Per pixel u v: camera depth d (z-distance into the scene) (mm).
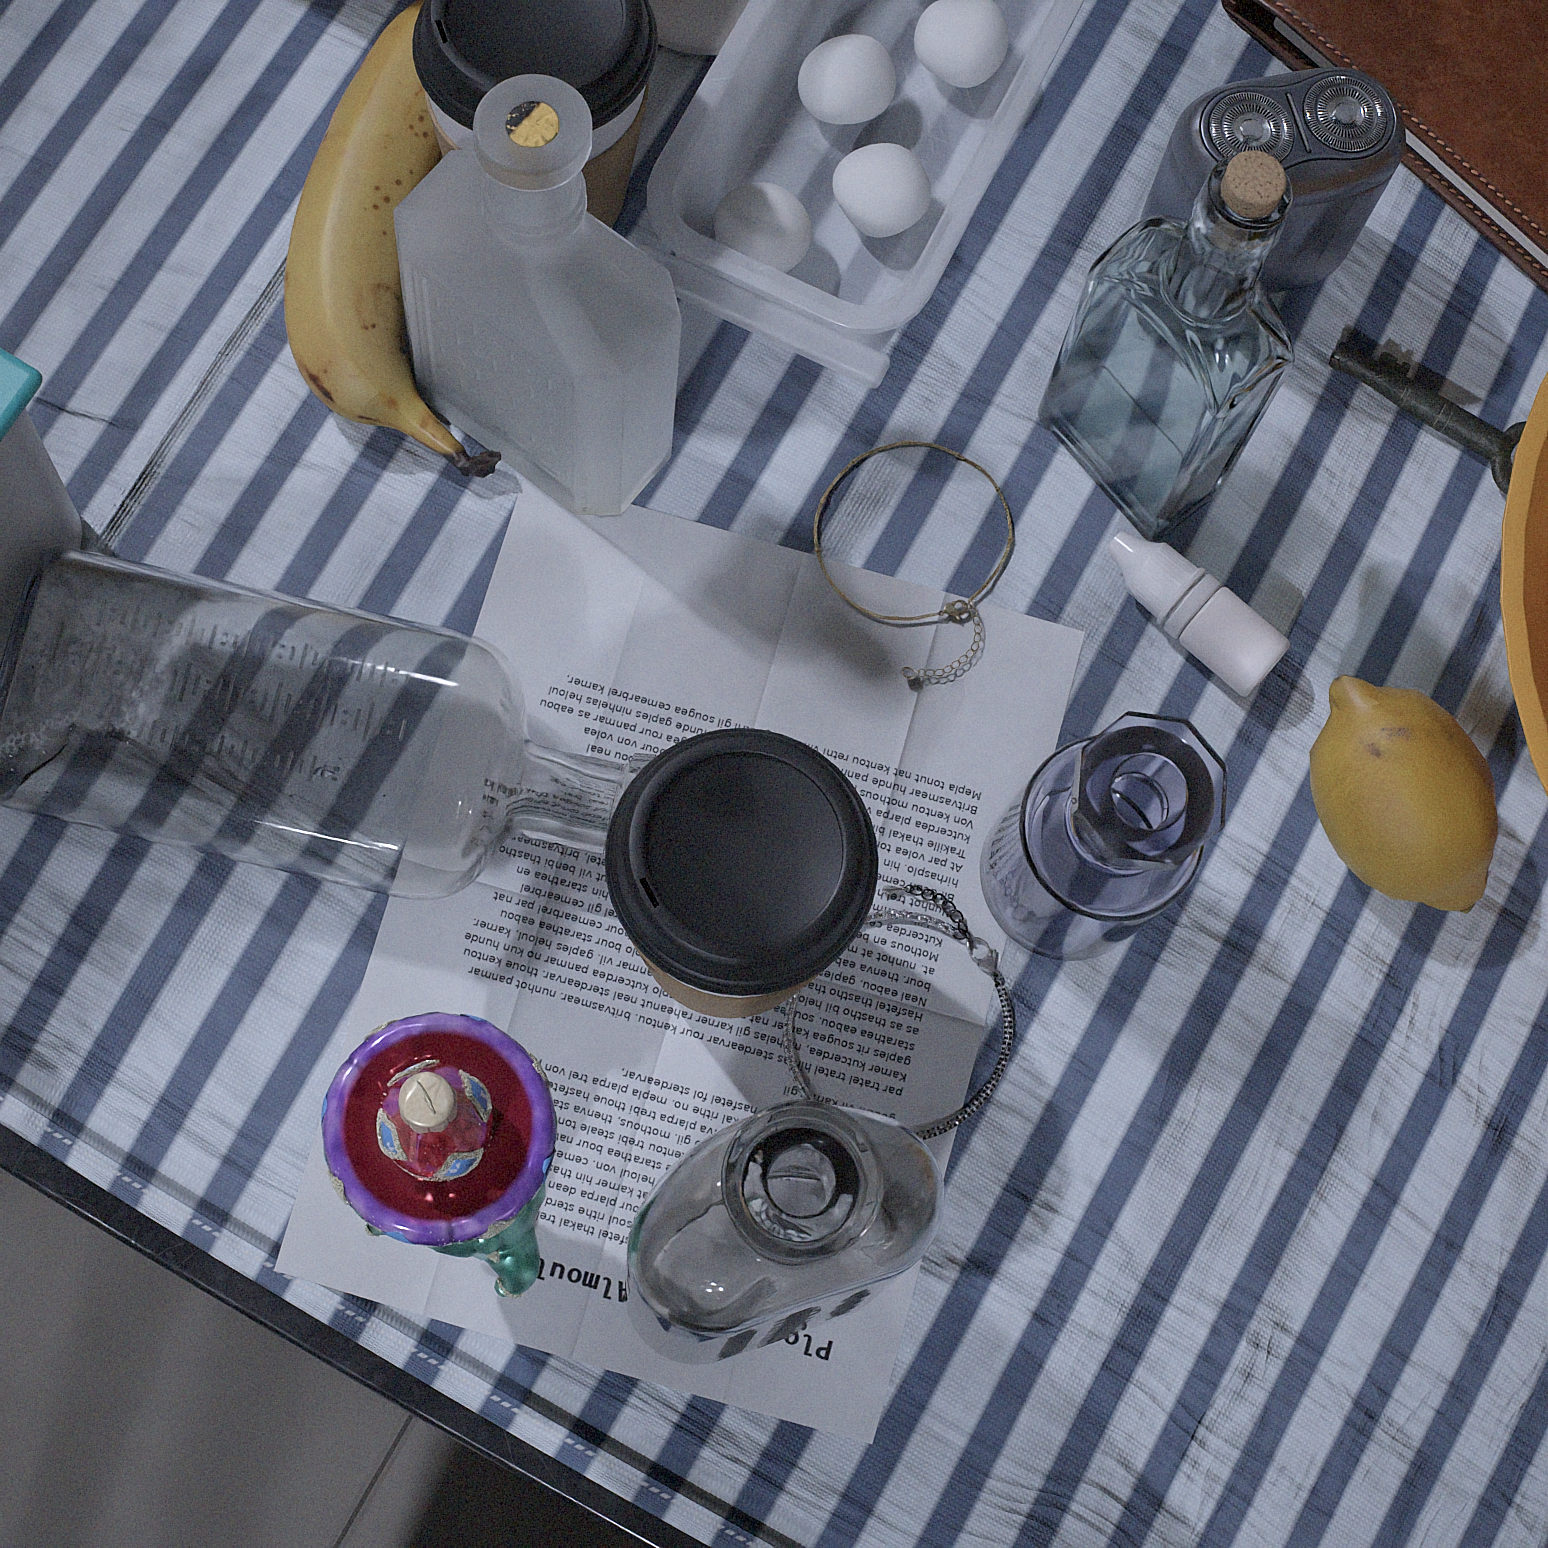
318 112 830
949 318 822
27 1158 745
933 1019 765
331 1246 741
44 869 765
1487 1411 744
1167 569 783
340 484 799
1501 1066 770
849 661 791
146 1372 1545
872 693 789
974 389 816
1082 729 790
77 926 761
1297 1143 761
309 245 781
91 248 815
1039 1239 751
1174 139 762
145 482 796
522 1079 630
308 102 831
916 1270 747
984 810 782
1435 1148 763
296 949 762
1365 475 815
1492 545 811
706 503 802
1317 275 818
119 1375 1543
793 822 670
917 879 776
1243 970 773
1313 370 823
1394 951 777
